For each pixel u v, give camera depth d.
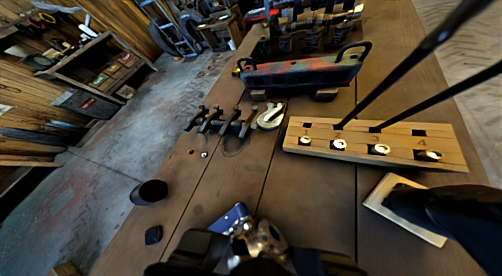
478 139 0.740
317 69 0.222
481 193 0.089
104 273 0.228
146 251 0.227
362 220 0.170
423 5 1.443
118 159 1.586
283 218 0.195
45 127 1.723
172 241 0.223
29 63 1.518
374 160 0.168
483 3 0.051
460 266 0.132
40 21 1.764
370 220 0.168
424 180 0.173
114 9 2.363
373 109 0.241
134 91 2.441
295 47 0.268
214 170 0.271
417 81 0.245
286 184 0.218
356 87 0.277
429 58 0.262
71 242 1.165
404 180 0.172
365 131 0.186
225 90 0.406
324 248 0.167
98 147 1.858
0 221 1.623
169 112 1.798
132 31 2.653
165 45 2.346
